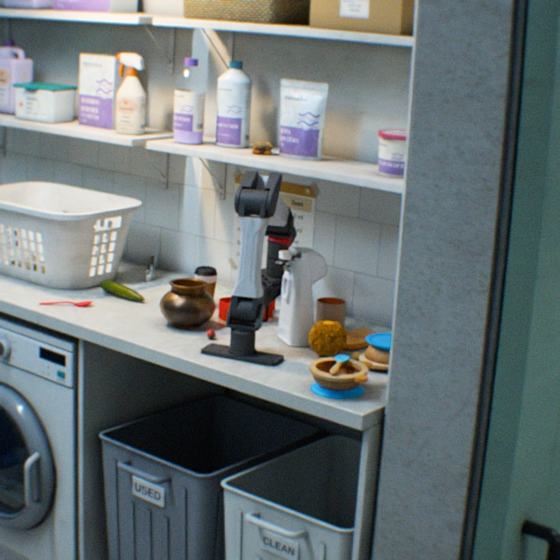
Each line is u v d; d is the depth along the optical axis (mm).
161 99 3726
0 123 3868
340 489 3389
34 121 3812
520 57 1292
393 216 3238
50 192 3853
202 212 3681
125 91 3548
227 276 3657
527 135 1287
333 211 3364
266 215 2915
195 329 3179
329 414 2668
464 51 1324
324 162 3213
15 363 3394
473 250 1359
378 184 2963
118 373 3340
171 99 3699
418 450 1452
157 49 3705
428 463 1445
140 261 3889
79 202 3779
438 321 1405
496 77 1304
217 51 3470
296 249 3075
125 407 3389
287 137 3242
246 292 2929
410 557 1484
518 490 1390
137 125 3560
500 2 1284
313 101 3203
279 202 3069
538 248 1301
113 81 3630
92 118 3725
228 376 2846
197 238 3711
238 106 3356
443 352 1407
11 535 3563
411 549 1481
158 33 3691
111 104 3651
